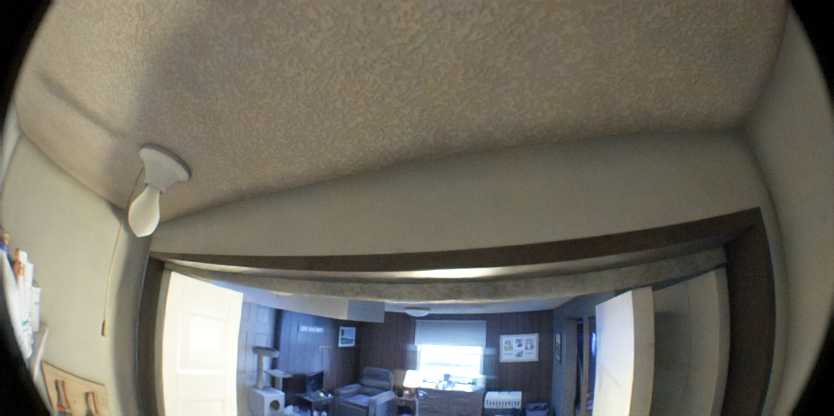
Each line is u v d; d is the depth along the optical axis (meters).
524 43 0.158
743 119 0.136
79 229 0.353
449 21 0.150
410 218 0.283
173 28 0.116
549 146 0.257
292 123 0.249
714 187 0.161
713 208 0.156
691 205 0.170
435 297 0.315
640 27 0.116
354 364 4.431
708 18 0.074
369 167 0.326
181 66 0.156
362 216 0.307
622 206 0.204
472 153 0.289
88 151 0.232
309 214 0.343
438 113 0.236
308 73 0.192
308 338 3.538
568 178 0.236
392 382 4.081
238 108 0.222
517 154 0.268
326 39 0.162
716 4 0.057
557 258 0.210
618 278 0.241
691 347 0.191
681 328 0.227
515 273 0.253
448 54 0.176
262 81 0.194
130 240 0.588
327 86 0.206
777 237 0.091
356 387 3.960
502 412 2.602
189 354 0.620
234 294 0.910
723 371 0.117
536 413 2.369
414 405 3.544
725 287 0.162
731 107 0.134
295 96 0.215
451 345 4.140
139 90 0.162
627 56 0.144
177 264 0.625
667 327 0.263
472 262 0.238
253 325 2.763
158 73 0.153
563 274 0.263
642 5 0.099
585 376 1.530
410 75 0.197
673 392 0.197
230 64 0.170
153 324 0.581
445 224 0.265
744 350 0.098
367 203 0.313
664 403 0.206
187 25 0.120
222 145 0.278
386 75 0.197
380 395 3.560
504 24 0.147
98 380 0.242
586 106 0.204
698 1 0.068
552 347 3.549
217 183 0.374
